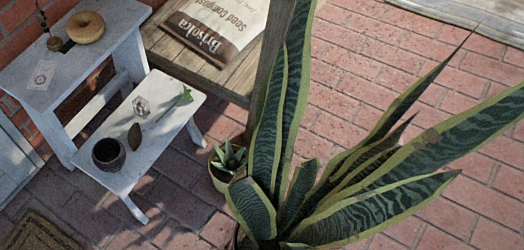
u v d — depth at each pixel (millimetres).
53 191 1266
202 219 1161
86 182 1269
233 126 1316
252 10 1185
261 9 1188
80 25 889
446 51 1377
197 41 1195
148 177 1253
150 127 1052
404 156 451
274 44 854
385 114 513
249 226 805
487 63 1331
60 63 870
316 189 771
